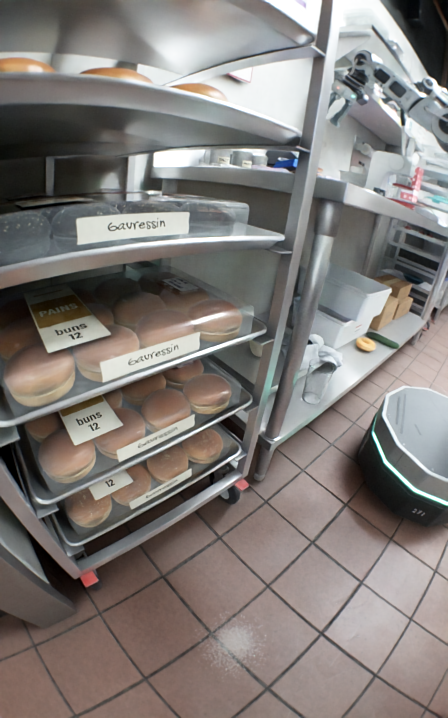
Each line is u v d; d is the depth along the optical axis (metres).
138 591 0.611
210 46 0.303
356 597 0.633
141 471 0.581
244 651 0.508
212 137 0.376
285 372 0.723
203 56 0.342
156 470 0.597
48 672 0.370
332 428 1.227
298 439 1.154
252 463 1.032
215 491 0.723
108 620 0.526
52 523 0.485
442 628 0.513
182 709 0.368
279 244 0.475
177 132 0.349
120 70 0.195
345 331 1.311
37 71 0.146
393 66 0.958
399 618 0.565
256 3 0.192
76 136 0.347
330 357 1.188
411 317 1.949
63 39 0.234
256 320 0.551
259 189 1.187
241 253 1.316
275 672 0.463
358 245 2.063
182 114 0.248
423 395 1.049
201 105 0.247
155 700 0.377
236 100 0.873
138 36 0.263
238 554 0.741
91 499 0.502
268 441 0.840
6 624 0.430
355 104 1.082
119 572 0.642
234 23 0.231
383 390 1.511
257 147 0.412
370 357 1.341
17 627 0.435
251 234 0.486
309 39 0.262
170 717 0.346
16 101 0.146
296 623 0.576
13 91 0.136
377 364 1.309
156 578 0.649
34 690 0.317
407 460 0.782
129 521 0.782
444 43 1.508
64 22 0.190
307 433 1.187
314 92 0.324
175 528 0.786
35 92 0.149
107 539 0.716
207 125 0.290
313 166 0.389
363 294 1.202
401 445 0.811
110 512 0.541
